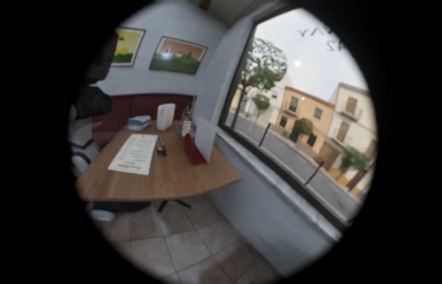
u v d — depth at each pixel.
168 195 0.168
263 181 0.402
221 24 0.414
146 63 0.419
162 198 0.152
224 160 0.419
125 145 0.210
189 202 0.718
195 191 0.223
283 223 0.210
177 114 1.098
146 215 0.309
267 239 0.229
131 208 0.214
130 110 0.584
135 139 0.284
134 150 0.228
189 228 0.414
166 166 0.262
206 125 0.350
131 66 0.292
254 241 0.302
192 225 0.459
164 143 0.375
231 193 0.609
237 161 0.570
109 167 0.085
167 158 0.300
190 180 0.255
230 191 0.619
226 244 0.317
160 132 0.450
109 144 0.138
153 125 0.495
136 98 0.582
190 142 0.325
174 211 0.530
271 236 0.221
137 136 0.311
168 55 0.532
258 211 0.383
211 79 0.857
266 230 0.275
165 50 0.450
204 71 1.001
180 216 0.507
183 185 0.226
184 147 0.404
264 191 0.385
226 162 0.409
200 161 0.355
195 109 1.216
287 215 0.215
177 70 0.767
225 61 0.634
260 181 0.418
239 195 0.539
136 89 0.544
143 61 0.370
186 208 0.629
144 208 0.339
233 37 0.467
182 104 1.076
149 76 0.574
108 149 0.120
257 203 0.405
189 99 1.100
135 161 0.191
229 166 0.388
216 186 0.268
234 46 0.491
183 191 0.205
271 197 0.339
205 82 0.989
